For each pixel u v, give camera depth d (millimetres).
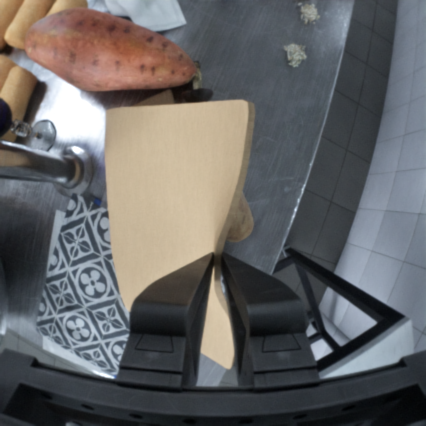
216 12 245
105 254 262
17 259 262
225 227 118
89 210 258
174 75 214
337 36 253
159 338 66
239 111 104
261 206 268
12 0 200
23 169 156
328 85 259
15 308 268
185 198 168
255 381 53
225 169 121
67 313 267
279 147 264
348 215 1117
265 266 275
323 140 1080
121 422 59
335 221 1116
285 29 250
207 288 119
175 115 153
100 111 252
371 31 1032
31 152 164
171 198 178
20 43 217
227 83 255
